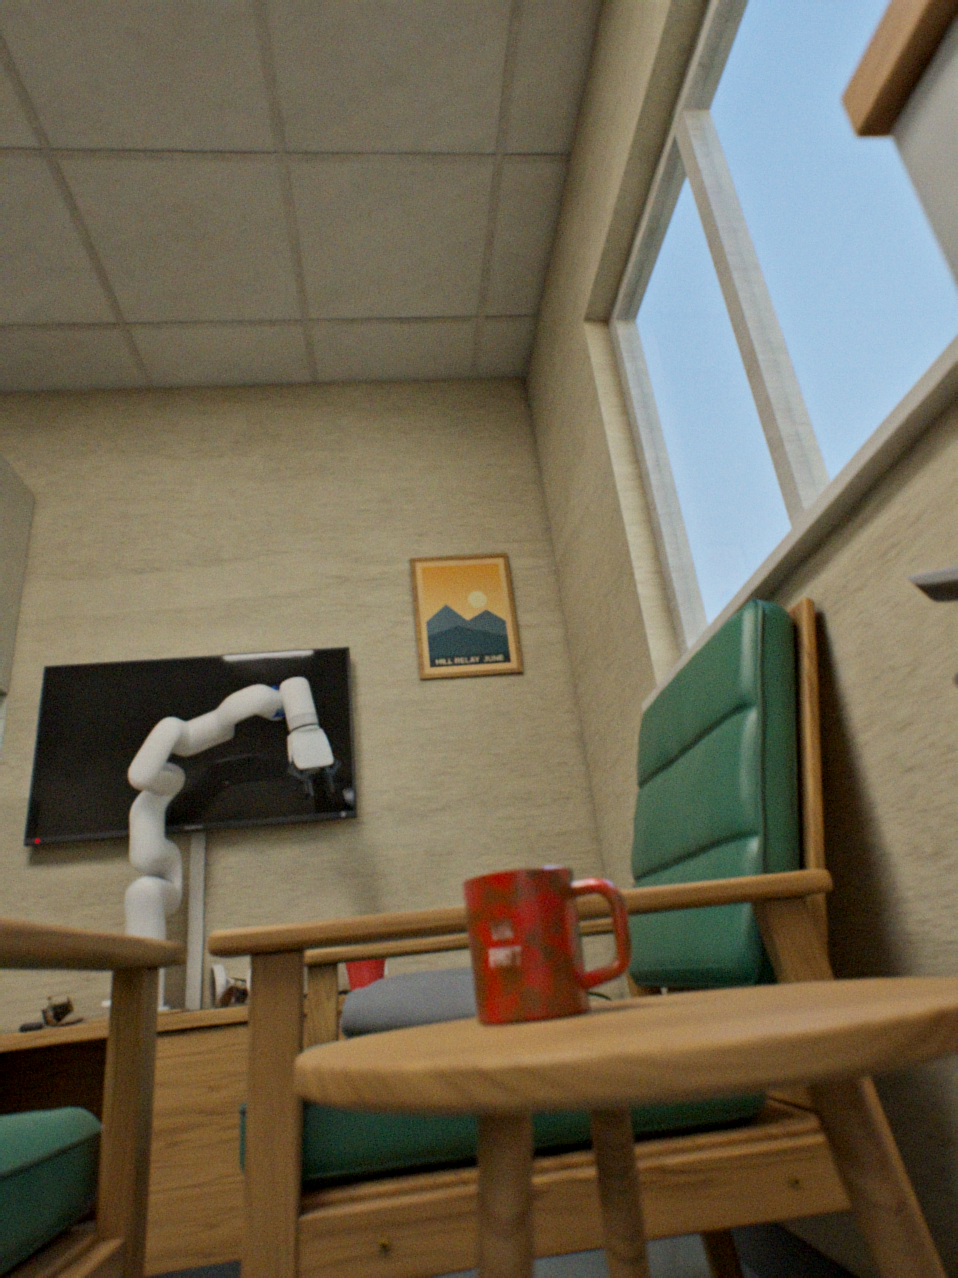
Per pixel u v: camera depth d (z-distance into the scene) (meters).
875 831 1.015
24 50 1.873
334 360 2.892
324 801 2.314
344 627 2.606
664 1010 0.477
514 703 2.553
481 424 2.974
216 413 2.894
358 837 2.348
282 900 2.261
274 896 2.263
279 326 2.716
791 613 1.135
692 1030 0.340
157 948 0.802
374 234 2.421
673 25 1.538
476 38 1.943
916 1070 0.966
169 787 2.100
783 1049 0.298
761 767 1.002
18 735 2.379
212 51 1.909
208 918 2.225
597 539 2.219
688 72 1.601
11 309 2.531
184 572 2.635
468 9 1.884
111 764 2.303
